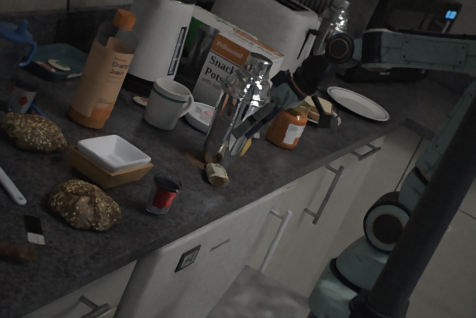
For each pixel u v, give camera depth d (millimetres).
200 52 2337
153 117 2030
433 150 1460
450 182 1350
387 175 2992
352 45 1547
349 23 2940
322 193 2650
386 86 3119
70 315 1580
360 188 3036
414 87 3258
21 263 1387
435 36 1479
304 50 2690
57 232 1503
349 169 2780
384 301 1420
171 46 2165
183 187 1831
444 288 2978
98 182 1691
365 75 3000
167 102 2012
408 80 3312
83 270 1436
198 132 2111
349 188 2915
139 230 1613
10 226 1464
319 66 1568
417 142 2936
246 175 2005
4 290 1313
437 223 1371
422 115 2980
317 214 2551
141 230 1616
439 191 1359
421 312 3021
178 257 1785
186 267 1855
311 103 2493
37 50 2104
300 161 2203
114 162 1752
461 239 2930
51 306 1497
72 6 2274
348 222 3071
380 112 2779
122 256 1525
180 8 2137
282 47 2613
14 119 1721
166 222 1677
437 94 3300
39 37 2184
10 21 2060
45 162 1696
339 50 1546
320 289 1467
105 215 1567
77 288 1437
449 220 1377
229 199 1866
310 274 3075
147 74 2167
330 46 1553
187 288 1928
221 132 1937
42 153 1722
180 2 2131
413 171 1472
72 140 1820
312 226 2752
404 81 3276
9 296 1306
